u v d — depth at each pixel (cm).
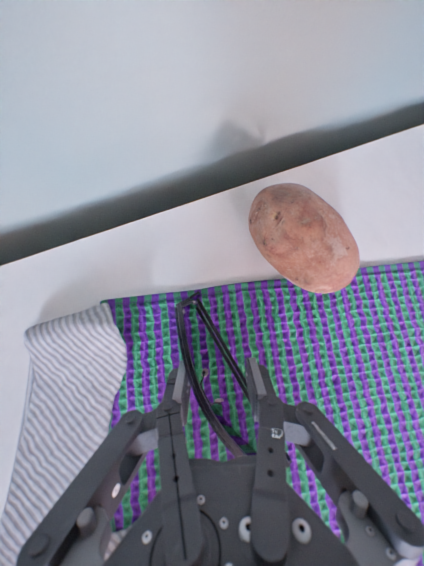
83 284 19.9
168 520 7.1
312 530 7.4
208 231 21.6
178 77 15.7
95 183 21.7
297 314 20.5
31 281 19.7
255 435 18.5
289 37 16.1
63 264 20.1
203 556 6.8
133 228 21.2
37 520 16.1
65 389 17.6
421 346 20.7
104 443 10.3
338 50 18.5
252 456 9.8
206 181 28.2
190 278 20.7
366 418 19.3
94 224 27.6
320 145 30.5
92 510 8.0
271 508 7.4
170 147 21.1
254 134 23.8
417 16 18.4
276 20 14.8
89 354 17.4
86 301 19.7
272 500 7.6
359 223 22.8
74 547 7.7
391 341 20.6
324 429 10.7
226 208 22.1
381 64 21.6
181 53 14.4
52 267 20.0
